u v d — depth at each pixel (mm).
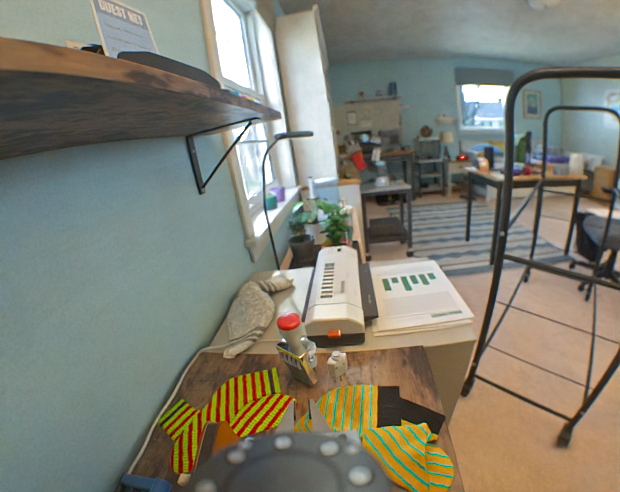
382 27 2409
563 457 586
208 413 353
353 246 1191
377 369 411
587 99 2841
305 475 57
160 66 251
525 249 2065
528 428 752
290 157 1667
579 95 2991
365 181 4652
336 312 490
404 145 4310
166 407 370
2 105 82
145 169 420
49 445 172
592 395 539
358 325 474
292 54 1479
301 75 1538
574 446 600
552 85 3398
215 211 687
